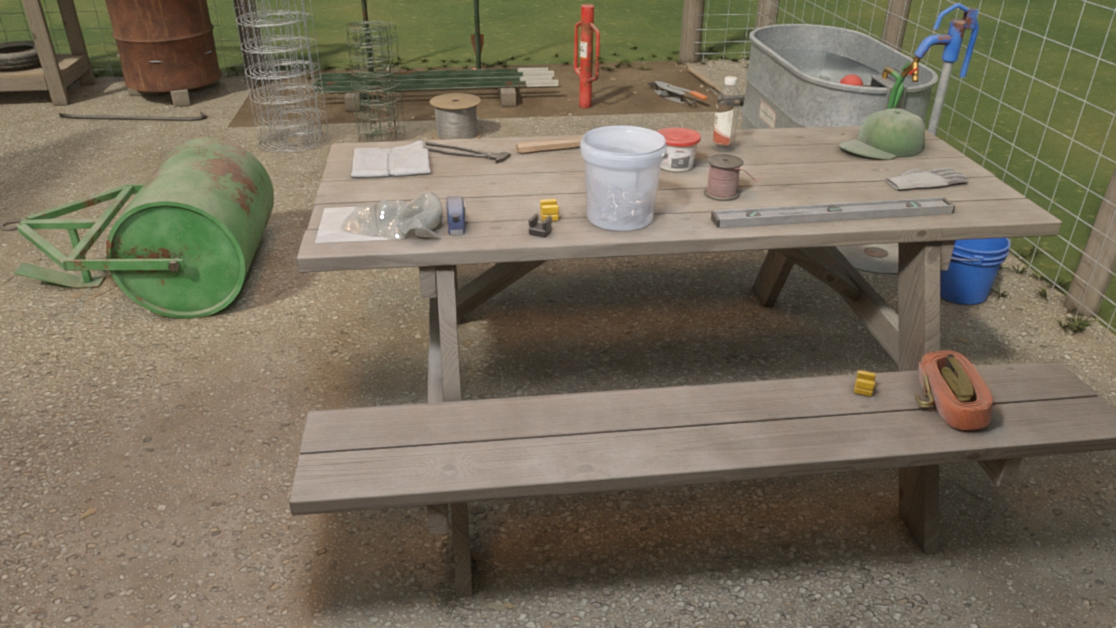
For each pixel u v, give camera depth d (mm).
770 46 4518
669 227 1948
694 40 6010
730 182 2065
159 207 2809
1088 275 3003
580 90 5124
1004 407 1875
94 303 3107
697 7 5893
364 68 4483
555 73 5837
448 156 2342
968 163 2316
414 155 2314
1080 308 3064
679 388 1931
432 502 1651
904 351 2123
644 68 5964
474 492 1650
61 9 5311
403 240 1882
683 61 6103
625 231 1929
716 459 1721
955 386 1832
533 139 2462
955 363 1891
